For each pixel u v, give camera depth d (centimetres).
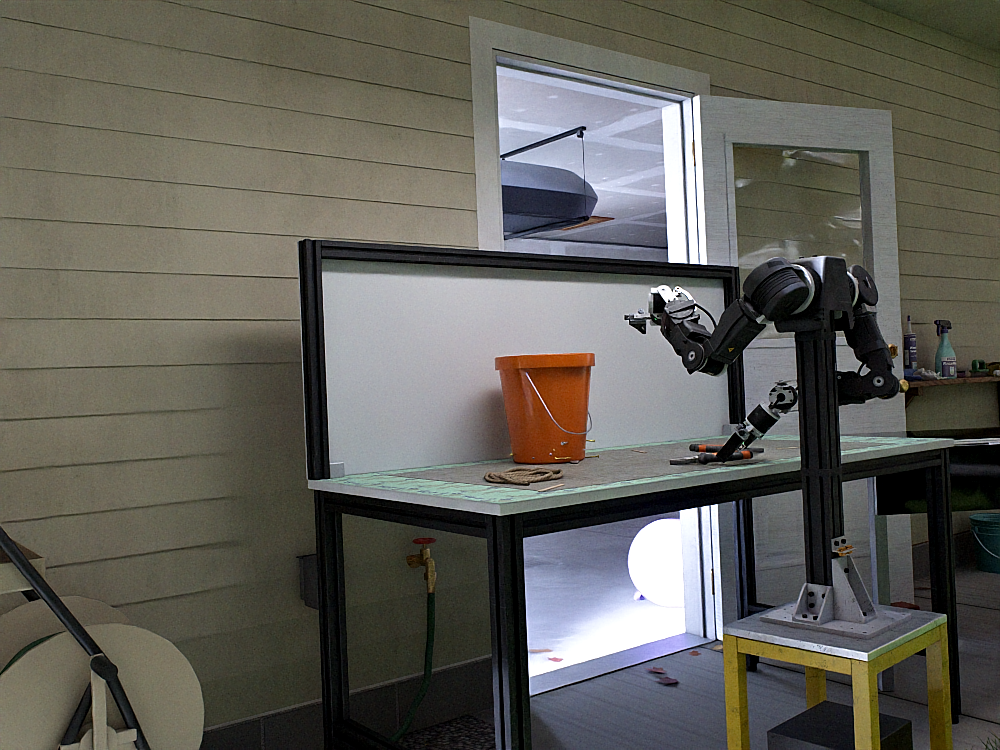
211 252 242.1
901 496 289.0
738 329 193.3
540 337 271.9
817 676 218.9
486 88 297.1
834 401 201.0
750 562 318.3
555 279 276.2
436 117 285.3
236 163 246.9
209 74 243.4
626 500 187.0
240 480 244.6
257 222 249.7
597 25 327.1
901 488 289.0
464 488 192.6
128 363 228.5
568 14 319.0
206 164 242.1
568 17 318.9
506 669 167.8
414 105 280.9
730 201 354.1
